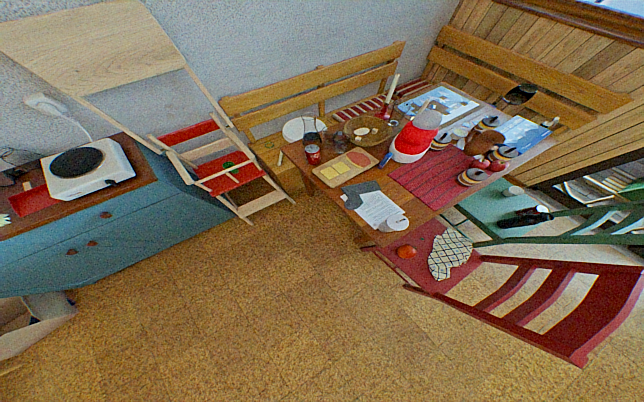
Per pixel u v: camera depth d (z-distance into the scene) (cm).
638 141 100.2
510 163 87.8
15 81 59.0
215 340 118.1
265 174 109.6
